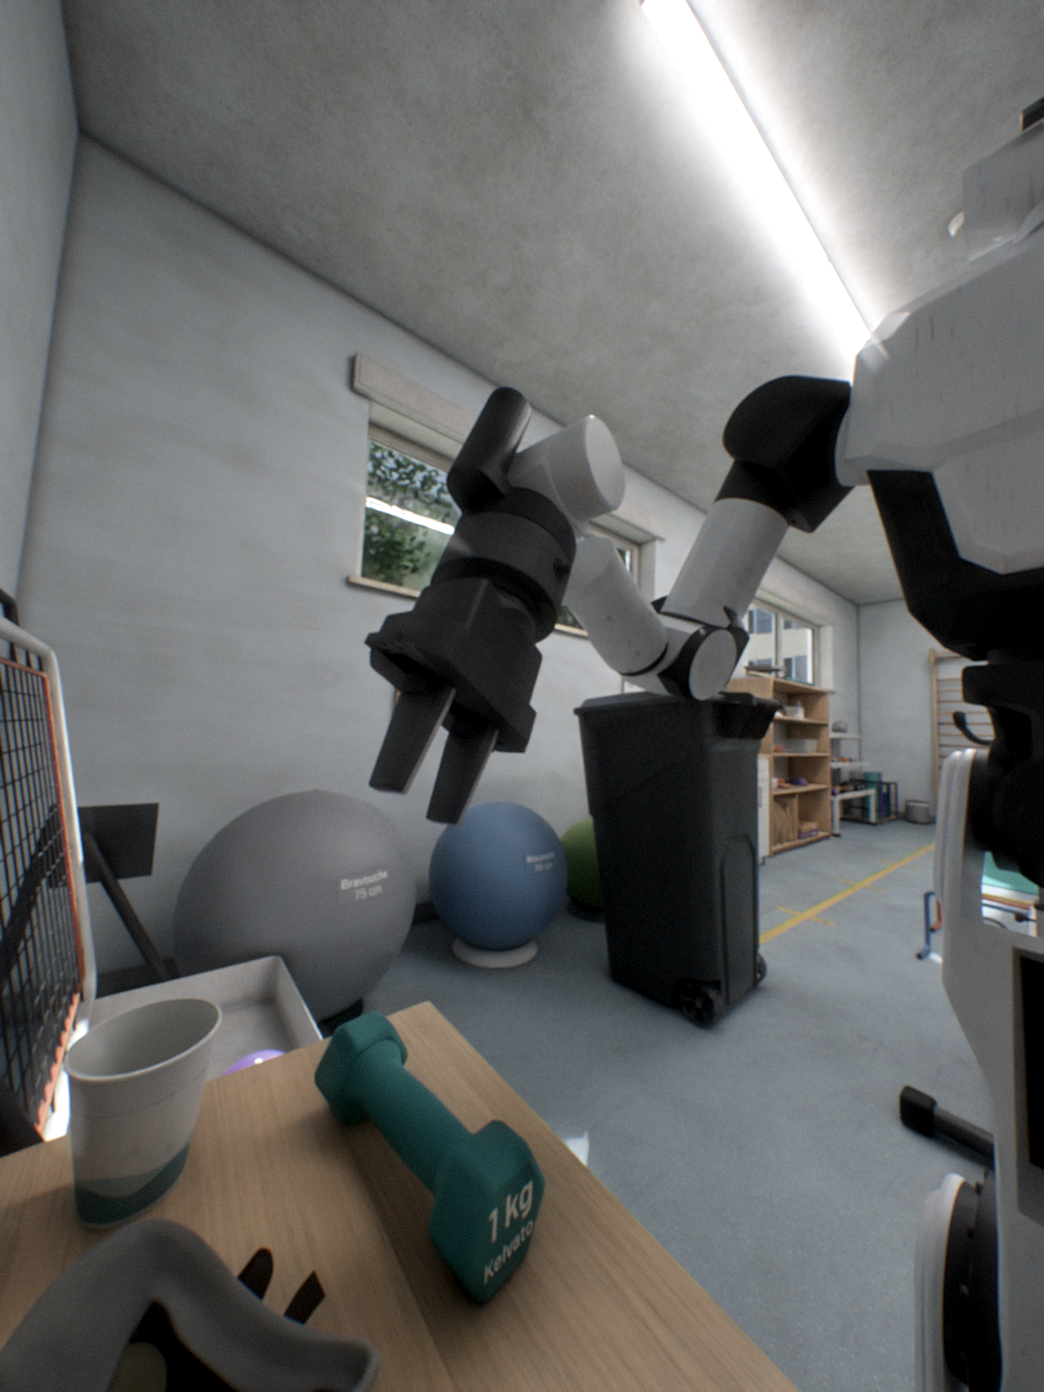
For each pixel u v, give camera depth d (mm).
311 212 1894
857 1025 1647
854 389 418
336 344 2211
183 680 1791
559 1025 1577
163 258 1802
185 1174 274
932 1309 311
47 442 1580
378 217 1902
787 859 3912
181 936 1293
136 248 1751
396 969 1895
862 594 6441
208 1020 302
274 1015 1145
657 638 459
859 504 4024
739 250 1972
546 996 1747
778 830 4159
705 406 2910
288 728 2017
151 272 1777
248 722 1923
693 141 1618
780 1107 1264
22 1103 1176
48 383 1587
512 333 2432
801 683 4748
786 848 4222
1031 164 351
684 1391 192
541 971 1926
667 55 1416
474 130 1612
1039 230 330
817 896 3006
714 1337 210
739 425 519
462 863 1905
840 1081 1371
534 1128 316
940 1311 308
